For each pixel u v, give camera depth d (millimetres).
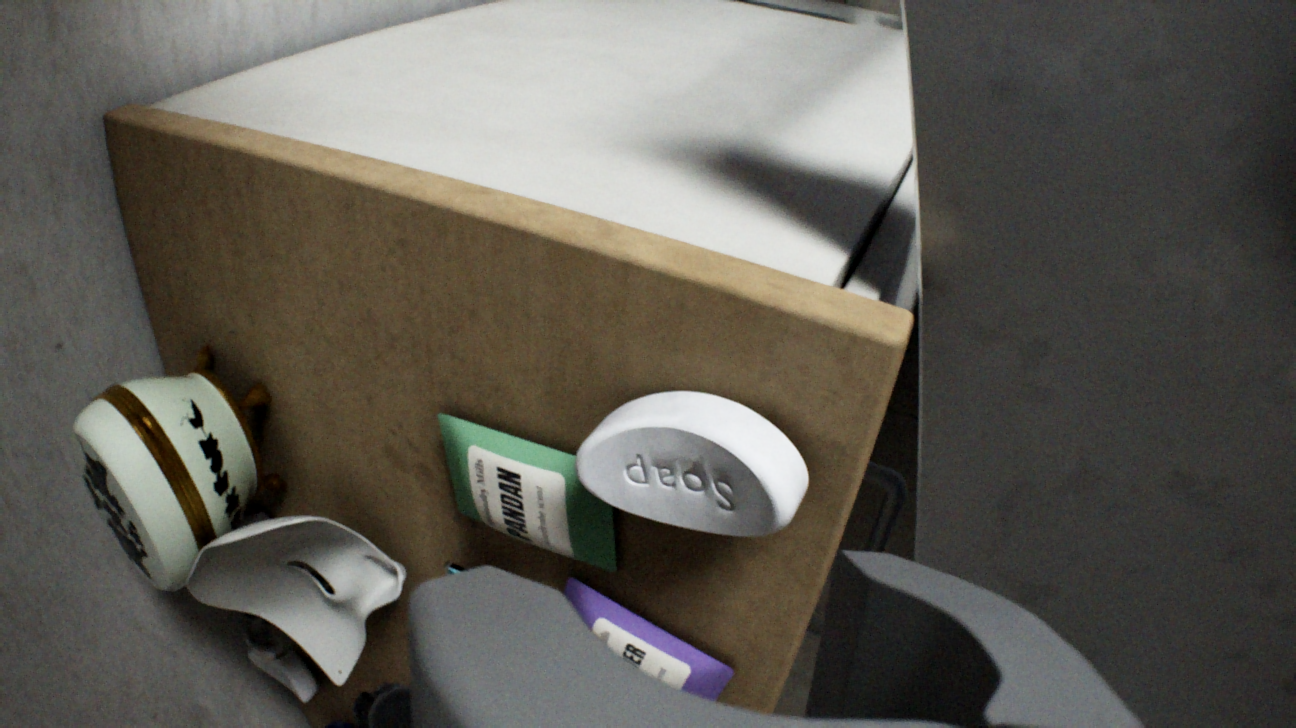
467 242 321
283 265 396
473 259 324
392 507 463
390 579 496
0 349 418
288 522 403
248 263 413
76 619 528
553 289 311
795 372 275
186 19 475
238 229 402
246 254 410
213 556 437
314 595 511
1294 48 178
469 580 134
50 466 480
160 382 425
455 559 457
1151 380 257
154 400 408
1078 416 280
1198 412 252
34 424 459
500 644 104
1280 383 228
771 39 689
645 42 632
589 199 344
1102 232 243
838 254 316
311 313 404
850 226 340
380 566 490
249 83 497
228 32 515
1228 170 208
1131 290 247
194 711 691
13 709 473
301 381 445
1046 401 285
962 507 328
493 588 129
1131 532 290
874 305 266
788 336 269
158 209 440
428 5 707
